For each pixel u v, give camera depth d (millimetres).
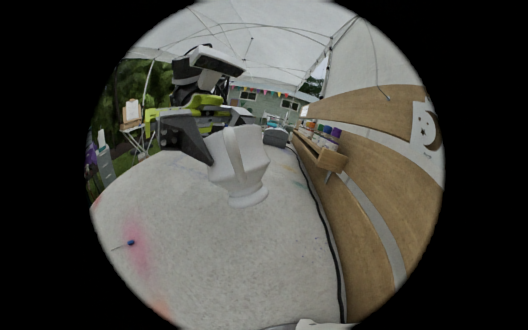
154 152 1611
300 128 610
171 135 87
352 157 216
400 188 74
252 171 105
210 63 87
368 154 163
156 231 114
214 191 260
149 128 69
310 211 275
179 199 200
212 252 133
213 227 176
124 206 97
